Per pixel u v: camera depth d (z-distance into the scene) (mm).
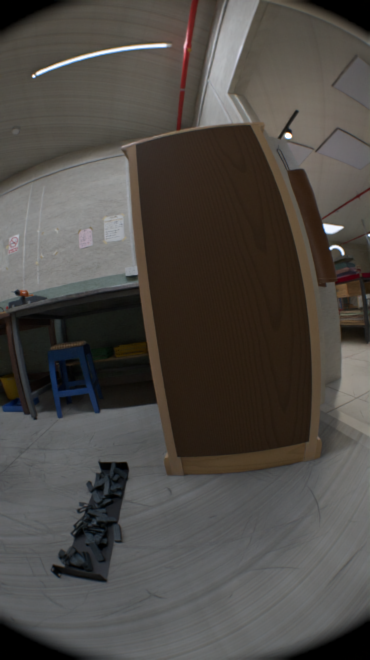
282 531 276
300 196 940
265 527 304
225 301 520
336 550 161
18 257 1728
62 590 115
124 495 480
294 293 488
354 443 478
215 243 516
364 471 342
